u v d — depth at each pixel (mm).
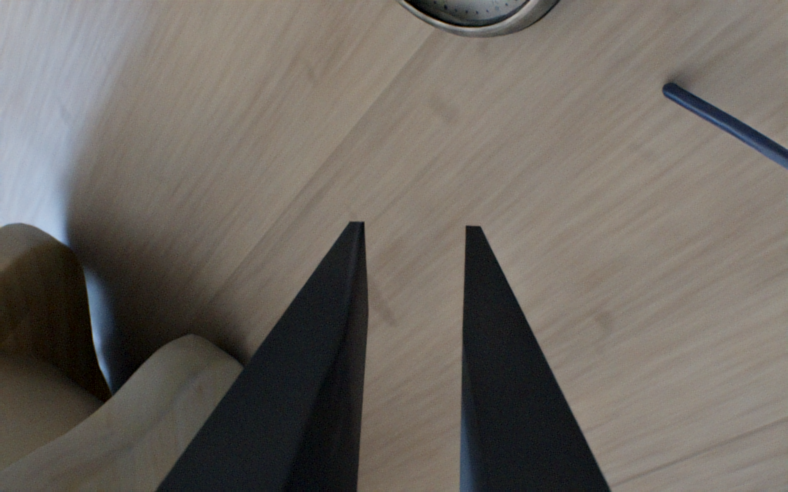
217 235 269
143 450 255
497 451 77
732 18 152
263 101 228
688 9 156
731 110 160
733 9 151
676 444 208
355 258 97
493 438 78
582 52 171
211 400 279
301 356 86
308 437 80
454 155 202
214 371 275
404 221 221
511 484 74
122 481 251
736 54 155
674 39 160
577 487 74
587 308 202
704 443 203
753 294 177
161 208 278
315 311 90
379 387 262
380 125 210
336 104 214
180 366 270
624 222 185
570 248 196
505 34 170
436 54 190
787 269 170
